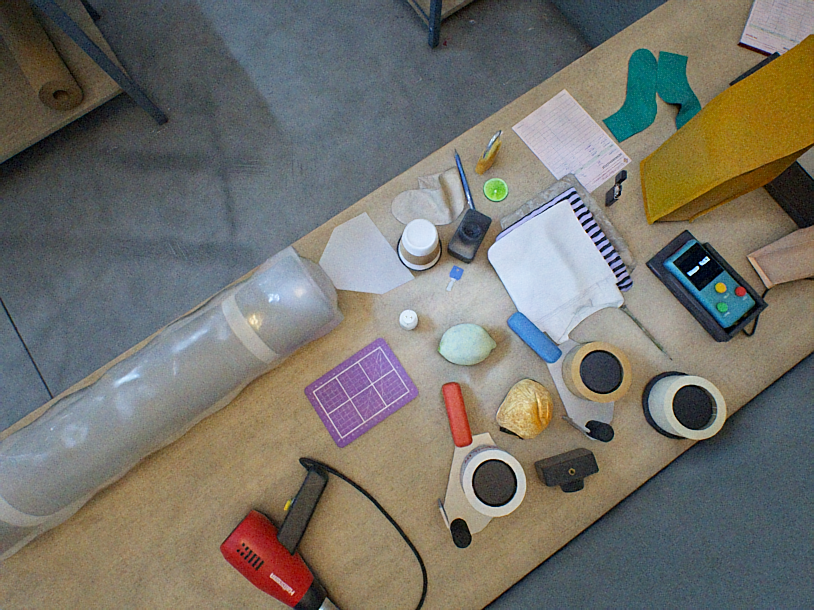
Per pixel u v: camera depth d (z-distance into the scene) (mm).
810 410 669
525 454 776
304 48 1945
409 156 1849
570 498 762
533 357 806
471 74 1916
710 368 800
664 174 784
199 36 1960
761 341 809
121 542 755
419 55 1935
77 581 744
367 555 748
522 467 772
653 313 819
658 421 763
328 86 1911
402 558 747
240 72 1926
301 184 1830
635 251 841
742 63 911
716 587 496
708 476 680
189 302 1744
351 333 816
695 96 896
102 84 1674
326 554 749
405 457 776
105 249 1785
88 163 1854
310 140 1865
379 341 811
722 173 650
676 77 904
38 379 1694
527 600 687
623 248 815
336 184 1829
